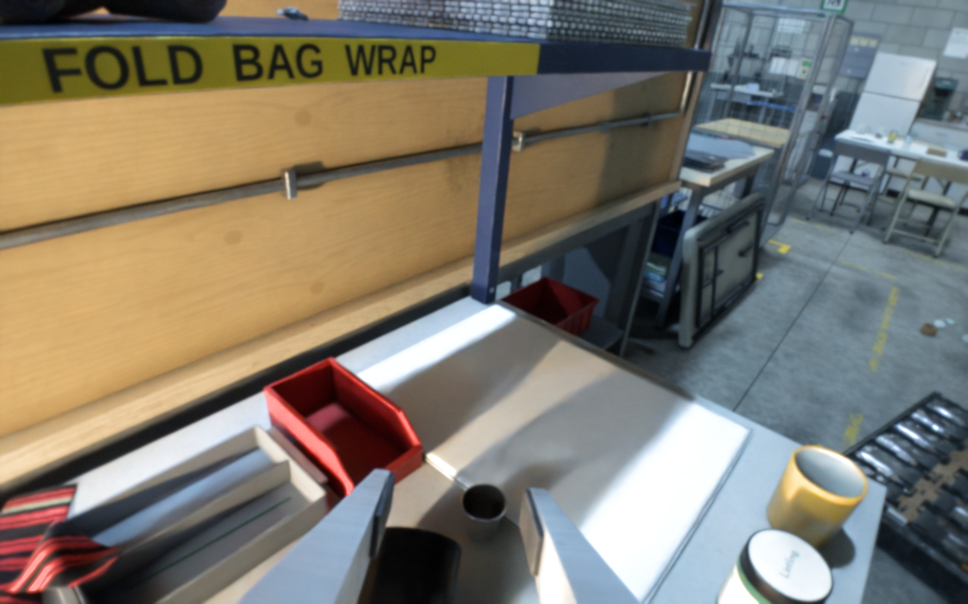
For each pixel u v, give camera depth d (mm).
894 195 5848
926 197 4161
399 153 972
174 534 528
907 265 3951
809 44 6313
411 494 628
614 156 1625
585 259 2580
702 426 754
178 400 782
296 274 904
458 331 934
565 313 2439
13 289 599
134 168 650
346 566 106
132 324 723
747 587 468
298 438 641
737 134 3245
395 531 502
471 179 1155
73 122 582
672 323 2867
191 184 712
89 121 594
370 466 657
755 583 459
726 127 3492
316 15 750
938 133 5309
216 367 813
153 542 512
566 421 745
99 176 624
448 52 327
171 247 724
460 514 608
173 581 503
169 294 748
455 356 866
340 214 925
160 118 650
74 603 440
